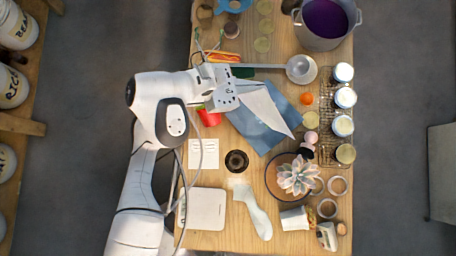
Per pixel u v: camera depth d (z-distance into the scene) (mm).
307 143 1070
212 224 1065
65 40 2091
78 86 2043
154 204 652
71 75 2054
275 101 1137
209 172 1109
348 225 1081
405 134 1995
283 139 1127
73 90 2039
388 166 1964
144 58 2071
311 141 1083
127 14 2119
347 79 1041
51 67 2063
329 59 1172
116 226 601
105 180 1951
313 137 1077
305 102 1115
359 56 2074
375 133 1996
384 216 1917
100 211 1922
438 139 1844
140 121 664
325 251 1068
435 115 2013
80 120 2008
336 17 1121
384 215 1918
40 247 1890
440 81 2048
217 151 1119
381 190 1941
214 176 1107
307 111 1142
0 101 1735
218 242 1073
